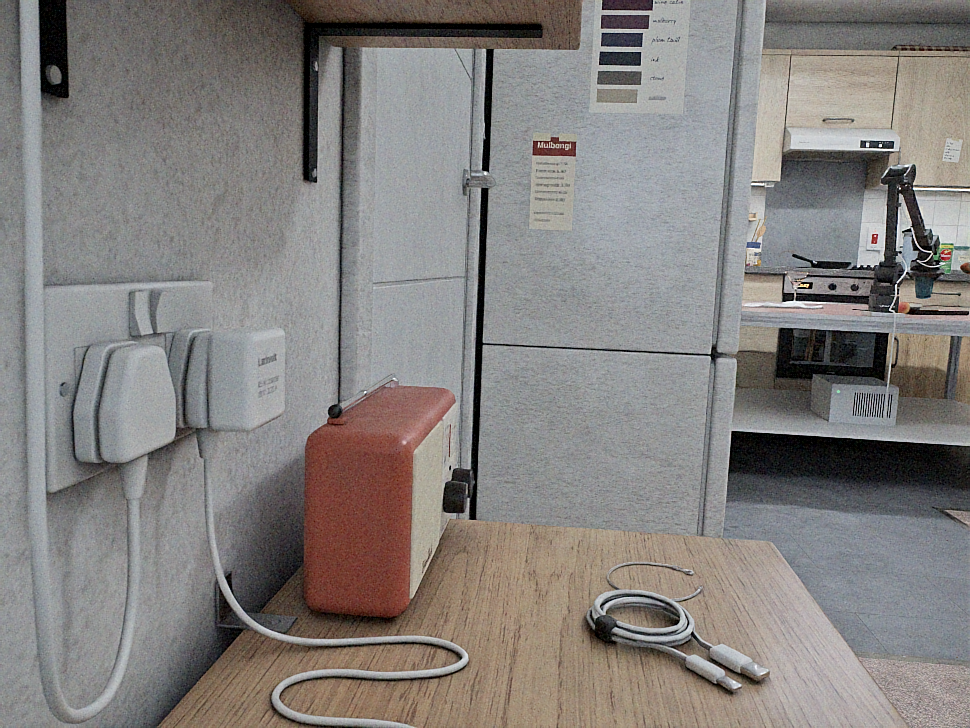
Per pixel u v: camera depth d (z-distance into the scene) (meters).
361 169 0.718
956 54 4.388
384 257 0.909
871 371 4.391
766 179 4.581
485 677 0.448
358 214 0.720
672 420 1.820
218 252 0.474
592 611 0.517
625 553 0.653
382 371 0.929
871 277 4.315
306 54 0.602
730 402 1.801
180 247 0.427
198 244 0.448
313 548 0.502
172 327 0.405
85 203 0.342
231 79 0.479
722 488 1.827
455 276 1.492
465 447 1.677
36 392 0.246
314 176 0.624
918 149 4.474
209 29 0.448
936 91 4.426
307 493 0.500
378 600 0.501
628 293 1.795
